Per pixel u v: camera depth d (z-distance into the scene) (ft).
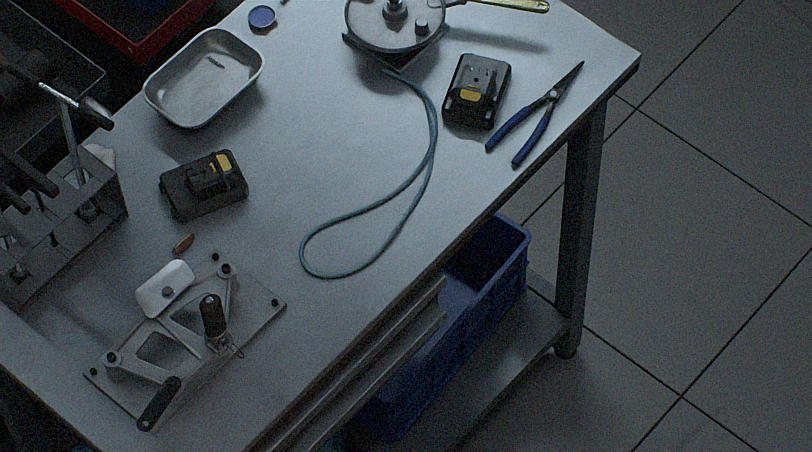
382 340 8.517
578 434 11.177
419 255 8.411
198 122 8.761
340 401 8.725
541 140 8.710
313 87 8.898
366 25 8.881
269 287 8.347
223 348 7.958
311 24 9.091
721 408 11.237
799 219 11.911
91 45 10.747
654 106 12.378
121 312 8.301
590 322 11.563
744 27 12.696
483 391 10.721
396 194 8.579
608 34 9.015
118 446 7.965
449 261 11.147
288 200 8.578
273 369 8.137
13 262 8.027
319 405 8.371
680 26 12.713
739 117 12.317
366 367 8.808
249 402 8.059
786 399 11.254
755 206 11.963
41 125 9.171
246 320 8.227
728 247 11.812
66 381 8.131
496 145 8.702
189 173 8.493
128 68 10.654
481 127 8.737
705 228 11.888
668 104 12.384
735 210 11.951
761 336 11.480
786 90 12.420
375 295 8.313
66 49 9.291
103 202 8.518
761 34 12.662
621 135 12.267
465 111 8.685
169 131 8.792
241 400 8.064
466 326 10.506
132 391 8.062
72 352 8.204
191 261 8.426
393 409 10.224
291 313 8.277
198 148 8.738
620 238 11.866
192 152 8.727
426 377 10.400
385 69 8.919
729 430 11.168
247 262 8.416
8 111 9.151
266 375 8.123
